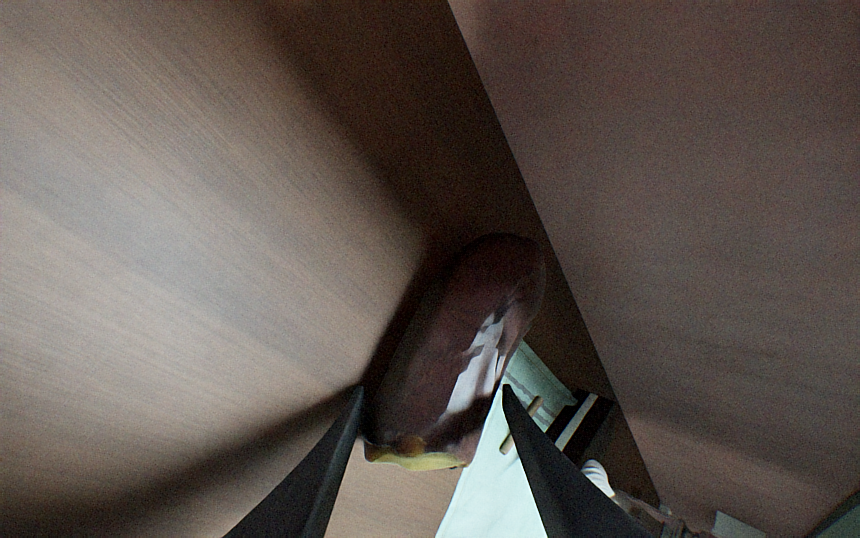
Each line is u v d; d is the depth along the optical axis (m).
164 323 0.116
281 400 0.148
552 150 0.238
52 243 0.096
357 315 0.172
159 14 0.107
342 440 0.131
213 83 0.118
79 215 0.099
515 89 0.216
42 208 0.094
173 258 0.116
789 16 0.133
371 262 0.174
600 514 0.096
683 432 0.516
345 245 0.162
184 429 0.124
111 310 0.106
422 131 0.189
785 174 0.176
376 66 0.164
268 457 0.147
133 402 0.112
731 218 0.210
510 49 0.198
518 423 0.141
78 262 0.100
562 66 0.190
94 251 0.102
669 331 0.334
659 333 0.345
